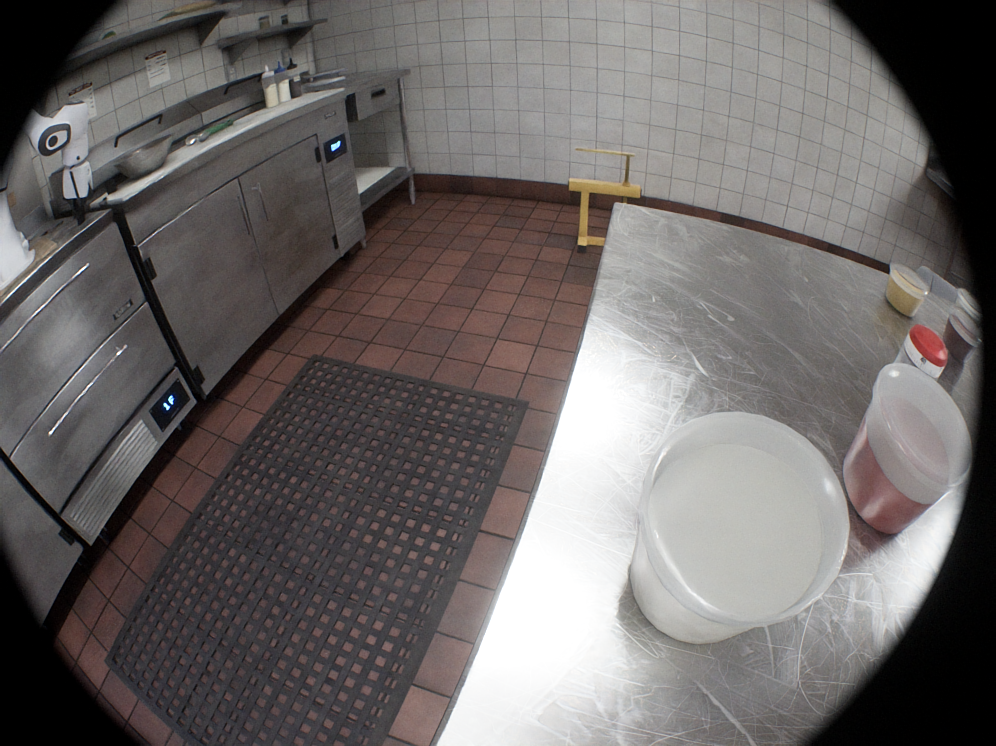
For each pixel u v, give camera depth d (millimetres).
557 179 2701
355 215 2188
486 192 2919
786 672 169
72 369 907
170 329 1284
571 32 2038
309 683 886
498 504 1288
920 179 1554
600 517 272
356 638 988
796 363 358
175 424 1371
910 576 180
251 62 2075
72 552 915
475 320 1927
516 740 172
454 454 1424
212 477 1381
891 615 166
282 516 1271
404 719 826
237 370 1789
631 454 306
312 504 1299
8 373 678
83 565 995
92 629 870
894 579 185
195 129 1399
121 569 1067
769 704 157
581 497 284
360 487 1350
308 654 945
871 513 219
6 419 675
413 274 2231
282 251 1741
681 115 2142
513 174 2778
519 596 237
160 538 1179
